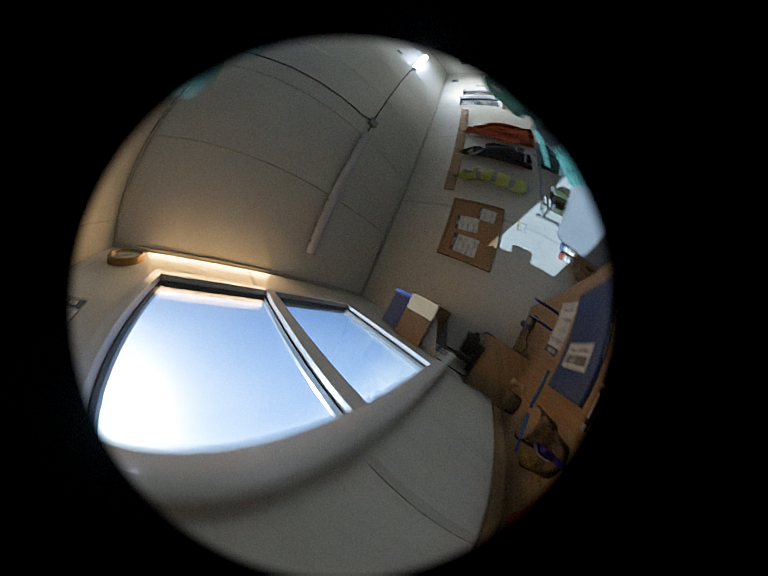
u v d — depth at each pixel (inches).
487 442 9.92
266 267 43.09
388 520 3.50
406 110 34.25
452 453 8.80
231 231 32.49
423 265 52.70
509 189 25.28
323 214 42.92
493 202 32.01
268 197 33.78
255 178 29.05
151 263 16.19
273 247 41.63
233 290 25.43
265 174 29.88
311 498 4.43
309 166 34.81
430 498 4.76
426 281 51.61
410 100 30.62
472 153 31.31
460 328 41.83
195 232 26.52
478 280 38.45
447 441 10.26
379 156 43.84
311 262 51.33
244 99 12.36
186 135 10.80
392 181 53.08
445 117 35.58
